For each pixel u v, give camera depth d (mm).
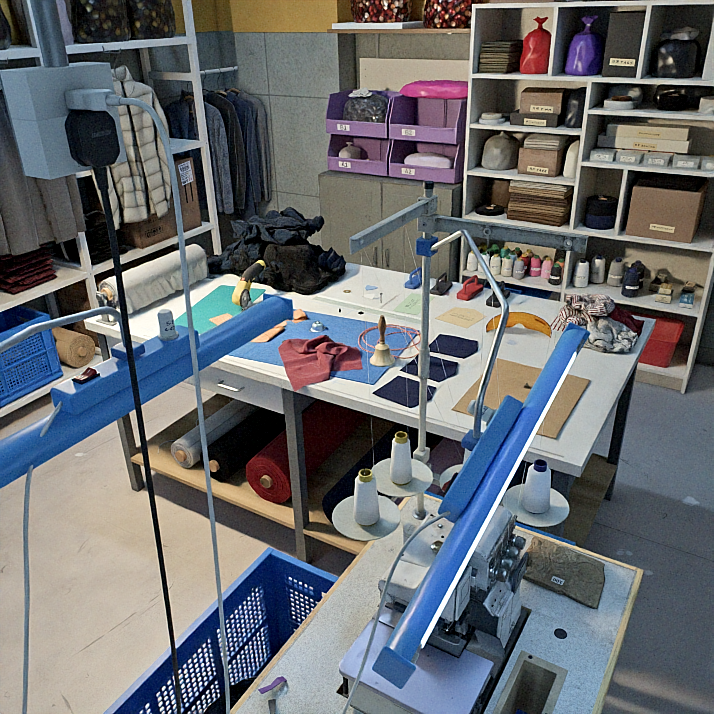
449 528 1298
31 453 768
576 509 2479
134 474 2864
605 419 1879
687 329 3742
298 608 1816
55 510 2815
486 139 3763
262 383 2212
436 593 747
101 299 2467
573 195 3393
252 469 2533
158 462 2791
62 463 3104
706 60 2911
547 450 1756
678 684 2043
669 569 2452
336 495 2348
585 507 2488
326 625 1328
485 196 3946
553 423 1860
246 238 2829
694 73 3024
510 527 1203
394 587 1182
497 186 3807
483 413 972
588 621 1323
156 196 3679
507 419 955
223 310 2598
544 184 3470
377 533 1309
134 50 4008
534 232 1178
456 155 3618
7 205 2982
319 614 1353
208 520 2739
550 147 3412
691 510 2728
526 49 3280
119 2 3373
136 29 3543
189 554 2572
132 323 2516
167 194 3765
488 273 1036
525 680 1266
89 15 3266
